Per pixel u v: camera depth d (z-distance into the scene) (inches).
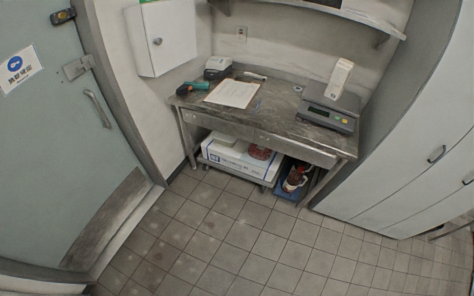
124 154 40.83
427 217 31.57
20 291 14.02
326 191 46.14
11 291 11.85
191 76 43.58
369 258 44.92
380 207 37.81
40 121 19.07
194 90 39.07
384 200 35.32
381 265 42.95
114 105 29.71
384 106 27.59
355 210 43.43
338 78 28.98
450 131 16.40
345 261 45.07
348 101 33.37
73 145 26.96
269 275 43.56
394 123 22.41
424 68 14.71
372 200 37.32
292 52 37.28
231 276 43.29
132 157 43.91
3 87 10.85
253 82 41.87
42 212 23.66
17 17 6.22
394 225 40.57
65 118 23.25
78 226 33.50
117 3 15.96
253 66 44.14
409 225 37.35
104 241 43.72
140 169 48.86
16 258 17.23
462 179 19.46
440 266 37.86
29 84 14.59
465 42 6.38
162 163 50.77
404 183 28.80
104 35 18.42
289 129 32.12
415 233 38.56
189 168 63.75
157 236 49.03
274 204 56.69
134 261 43.79
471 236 42.05
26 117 16.47
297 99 38.40
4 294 9.39
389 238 48.44
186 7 22.87
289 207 56.15
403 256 43.72
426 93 15.43
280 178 59.79
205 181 60.90
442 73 11.94
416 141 21.46
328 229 51.62
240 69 46.43
